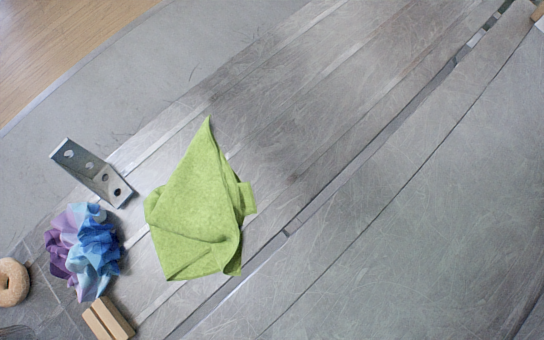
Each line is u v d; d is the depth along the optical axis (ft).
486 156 1.179
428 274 1.046
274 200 1.476
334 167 1.530
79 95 4.622
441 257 1.063
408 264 1.058
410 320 1.000
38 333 1.271
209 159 1.510
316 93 1.653
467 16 1.851
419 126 1.216
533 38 1.384
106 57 4.835
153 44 4.894
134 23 5.035
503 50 1.349
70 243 1.356
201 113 1.618
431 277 1.043
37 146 4.364
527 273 1.037
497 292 1.020
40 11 5.248
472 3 1.882
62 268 1.332
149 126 1.597
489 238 1.080
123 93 4.617
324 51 1.736
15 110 4.567
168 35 4.946
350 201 1.126
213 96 1.636
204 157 1.518
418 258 1.063
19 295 1.266
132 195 1.487
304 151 1.554
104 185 1.470
